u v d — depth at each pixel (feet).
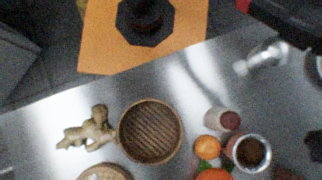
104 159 1.584
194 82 1.622
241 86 1.615
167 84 1.624
